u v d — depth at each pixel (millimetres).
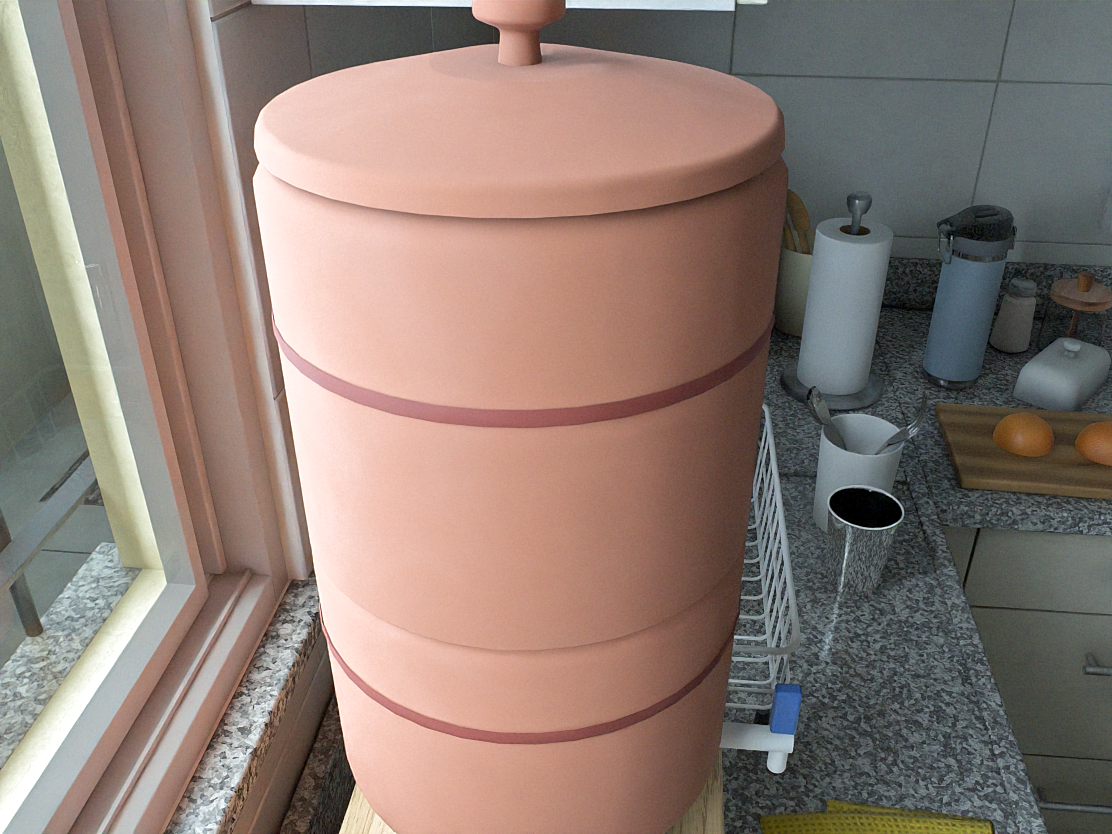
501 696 481
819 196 1654
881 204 1650
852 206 1324
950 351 1426
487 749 502
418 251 371
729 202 396
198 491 716
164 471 662
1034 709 1416
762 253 423
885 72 1545
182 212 619
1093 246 1646
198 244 629
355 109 413
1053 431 1335
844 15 1510
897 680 978
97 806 586
